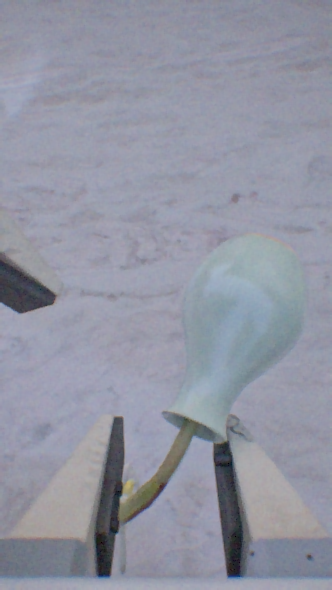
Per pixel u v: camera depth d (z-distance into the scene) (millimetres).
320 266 265
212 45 357
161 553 199
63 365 238
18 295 84
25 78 340
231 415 102
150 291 258
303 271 98
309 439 220
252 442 92
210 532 202
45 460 217
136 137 312
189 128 316
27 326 248
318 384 233
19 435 222
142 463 216
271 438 221
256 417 225
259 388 232
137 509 97
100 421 100
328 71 342
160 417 226
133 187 292
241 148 307
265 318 88
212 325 90
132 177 296
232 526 77
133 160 303
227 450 93
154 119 320
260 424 224
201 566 196
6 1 384
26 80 339
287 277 92
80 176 297
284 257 94
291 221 279
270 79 338
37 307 86
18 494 210
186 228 277
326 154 304
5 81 339
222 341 89
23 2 384
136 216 282
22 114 323
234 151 306
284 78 339
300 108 324
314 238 274
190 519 205
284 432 222
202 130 315
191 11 377
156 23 370
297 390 231
